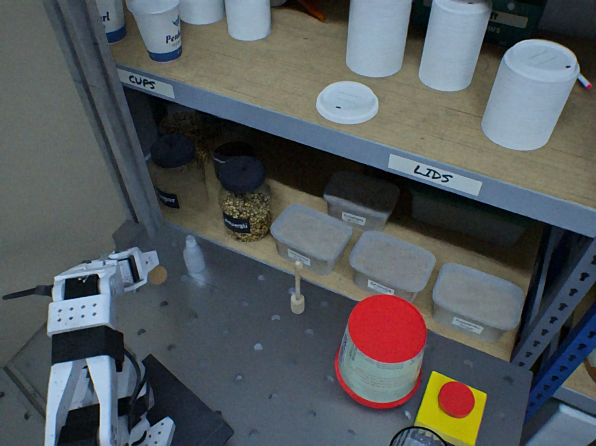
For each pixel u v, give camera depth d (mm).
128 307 746
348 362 612
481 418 634
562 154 685
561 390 889
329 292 762
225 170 1008
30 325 702
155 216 823
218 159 1161
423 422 579
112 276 484
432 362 685
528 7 816
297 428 627
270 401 650
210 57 858
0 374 654
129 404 456
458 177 678
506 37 864
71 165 672
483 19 709
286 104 766
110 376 428
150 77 834
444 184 697
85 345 435
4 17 521
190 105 835
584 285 702
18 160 594
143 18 781
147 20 782
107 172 741
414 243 1099
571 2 895
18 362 688
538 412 1112
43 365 685
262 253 1082
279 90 791
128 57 859
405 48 876
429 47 762
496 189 663
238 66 839
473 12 698
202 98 809
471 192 685
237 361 687
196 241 831
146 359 661
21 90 567
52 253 694
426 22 917
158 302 752
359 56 800
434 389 604
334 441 616
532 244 1096
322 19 933
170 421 592
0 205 592
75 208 706
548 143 701
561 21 923
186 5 915
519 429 625
